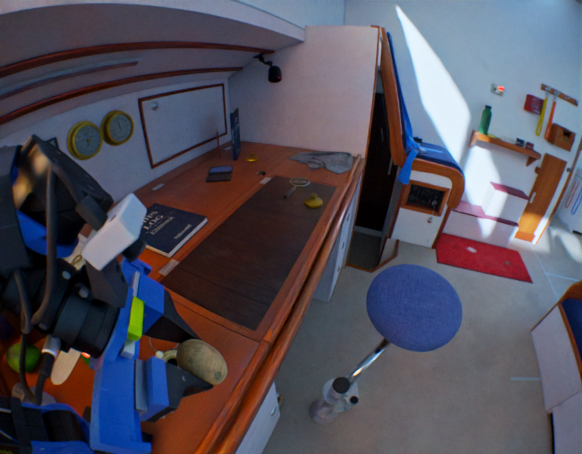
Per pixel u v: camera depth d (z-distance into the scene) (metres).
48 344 0.080
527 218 1.789
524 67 1.211
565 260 1.585
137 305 0.145
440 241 1.966
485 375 0.903
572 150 1.269
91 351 0.106
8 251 0.063
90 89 0.522
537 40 1.013
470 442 0.607
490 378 0.877
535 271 1.532
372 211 2.553
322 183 0.989
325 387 0.688
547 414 0.533
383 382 0.993
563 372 0.586
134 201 0.122
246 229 0.711
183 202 0.841
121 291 0.126
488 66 1.380
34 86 0.297
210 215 0.772
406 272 0.874
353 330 1.282
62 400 0.220
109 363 0.105
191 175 1.048
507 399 0.731
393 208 2.083
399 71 1.747
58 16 0.182
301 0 0.889
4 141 0.348
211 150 1.355
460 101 1.652
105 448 0.060
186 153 1.182
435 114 1.809
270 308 0.481
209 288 0.516
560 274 1.436
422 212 1.770
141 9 0.315
